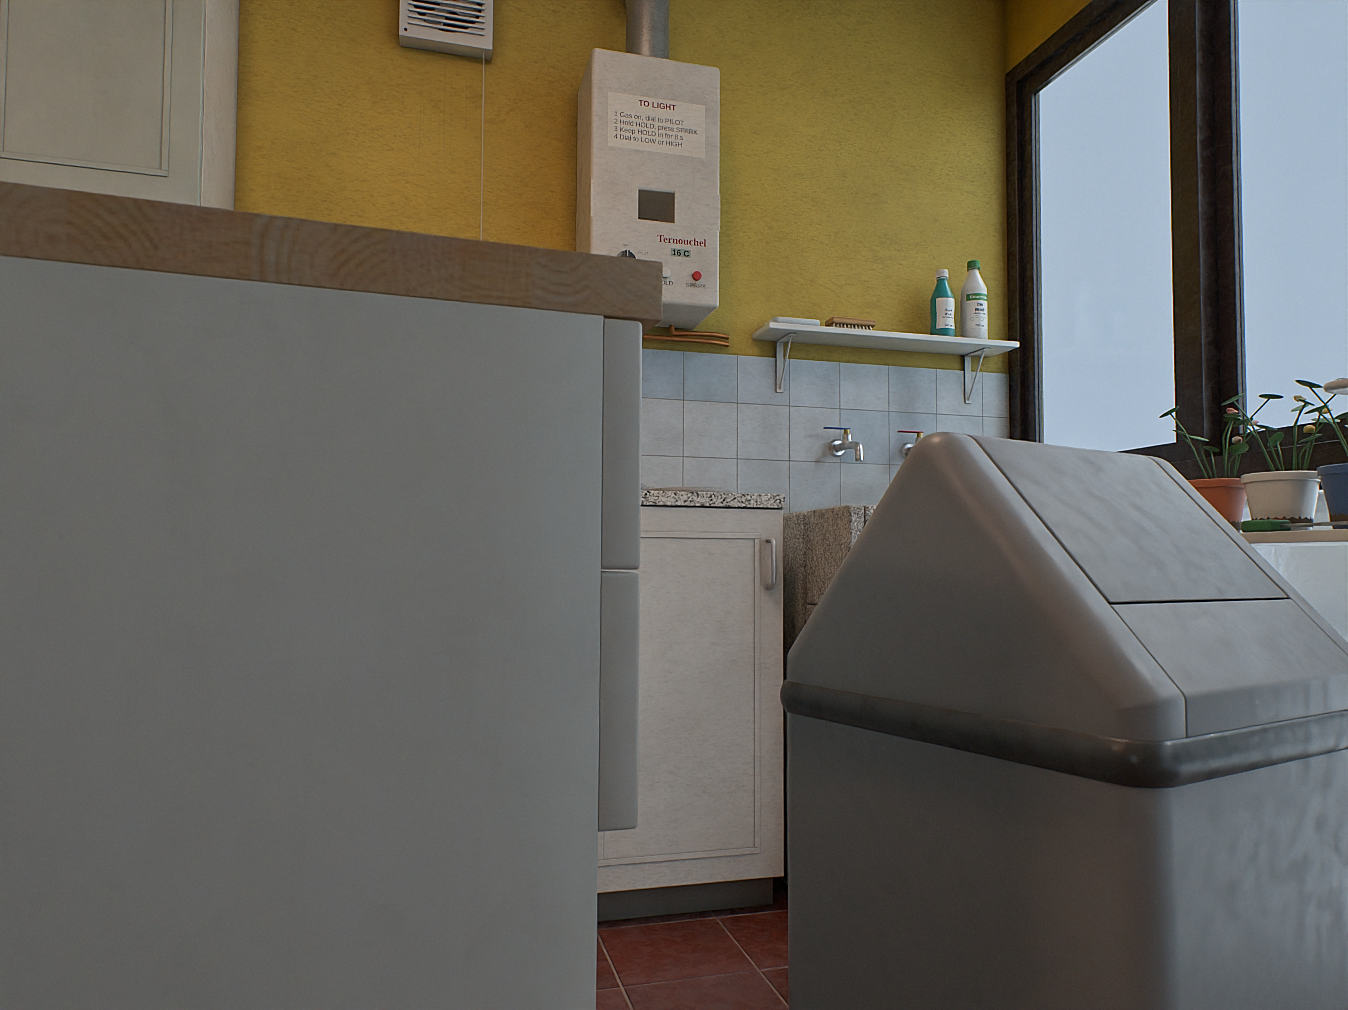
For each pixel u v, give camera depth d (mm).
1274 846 650
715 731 1896
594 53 2154
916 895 728
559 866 534
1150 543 746
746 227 2473
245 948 480
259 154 2153
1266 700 654
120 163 1784
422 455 521
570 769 539
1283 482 1643
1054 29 2508
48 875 454
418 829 510
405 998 503
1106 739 595
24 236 465
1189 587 718
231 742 482
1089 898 604
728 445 2417
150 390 479
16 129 1740
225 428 489
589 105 2172
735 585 1925
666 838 1856
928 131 2640
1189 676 618
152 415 479
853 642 797
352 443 509
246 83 2154
